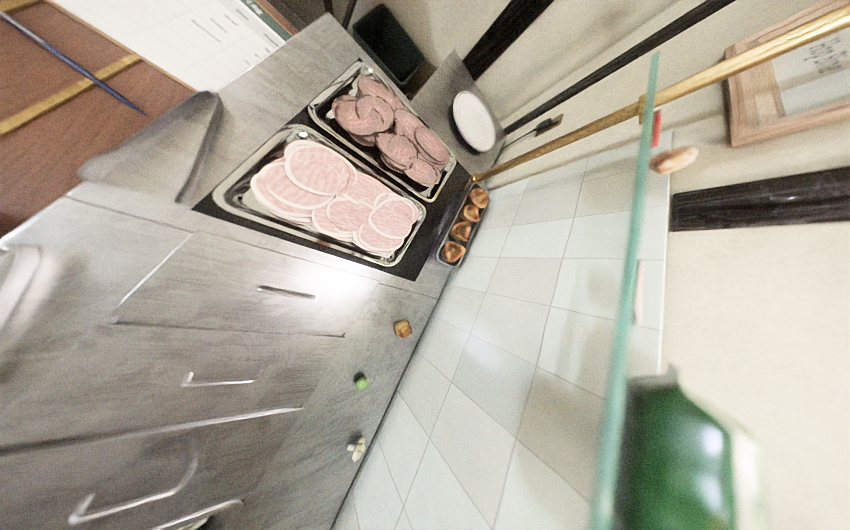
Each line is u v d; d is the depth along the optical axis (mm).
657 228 291
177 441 248
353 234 349
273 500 325
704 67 389
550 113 731
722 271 229
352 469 414
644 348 234
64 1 222
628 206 338
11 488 183
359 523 366
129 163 218
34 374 190
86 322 207
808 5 319
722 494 93
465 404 348
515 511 235
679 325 230
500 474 263
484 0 674
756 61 237
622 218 334
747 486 91
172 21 271
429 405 399
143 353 227
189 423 258
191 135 246
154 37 262
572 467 223
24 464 186
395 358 471
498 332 380
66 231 197
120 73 250
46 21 218
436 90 570
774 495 150
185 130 243
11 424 181
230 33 308
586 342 276
